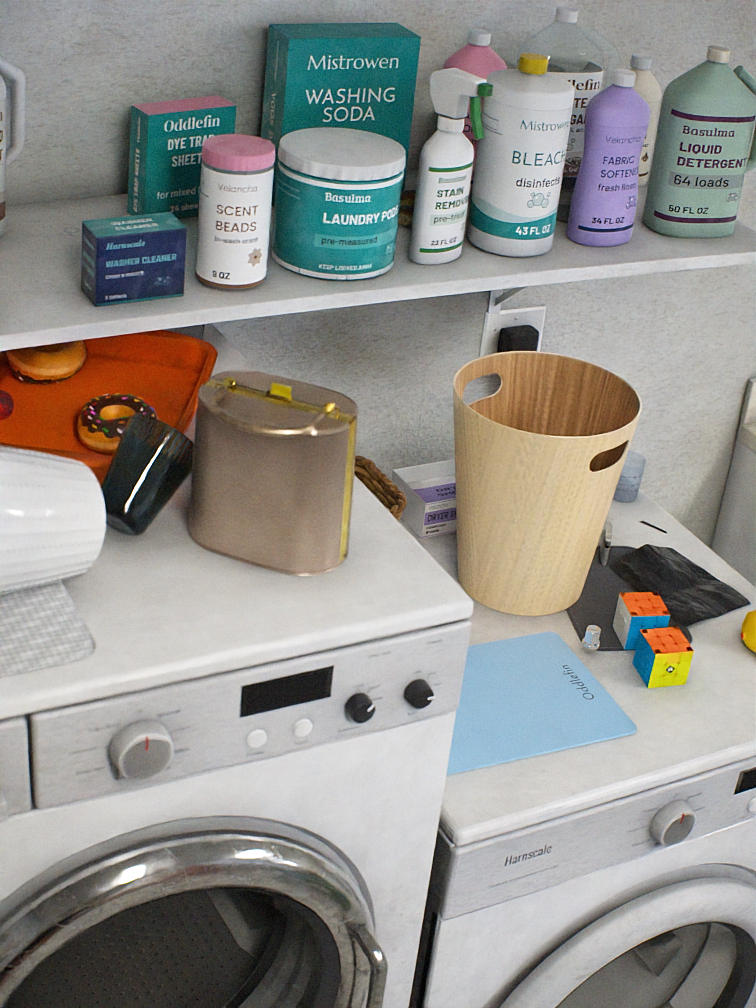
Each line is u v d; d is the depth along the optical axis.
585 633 2.178
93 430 1.774
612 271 2.098
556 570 2.160
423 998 1.963
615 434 2.049
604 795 1.899
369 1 2.176
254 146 1.841
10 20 1.950
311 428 1.542
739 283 2.784
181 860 1.568
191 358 1.996
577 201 2.120
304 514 1.597
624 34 2.402
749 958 2.233
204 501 1.632
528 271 2.039
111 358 2.001
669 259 2.135
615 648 2.153
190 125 2.022
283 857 1.636
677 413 2.873
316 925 1.729
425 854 1.801
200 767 1.562
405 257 2.038
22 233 1.997
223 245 1.861
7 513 1.438
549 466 2.046
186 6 2.054
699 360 2.832
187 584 1.600
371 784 1.697
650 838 1.992
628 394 2.169
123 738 1.481
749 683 2.114
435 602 1.616
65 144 2.075
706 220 2.206
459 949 1.929
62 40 1.998
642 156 2.362
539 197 2.035
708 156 2.152
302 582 1.623
